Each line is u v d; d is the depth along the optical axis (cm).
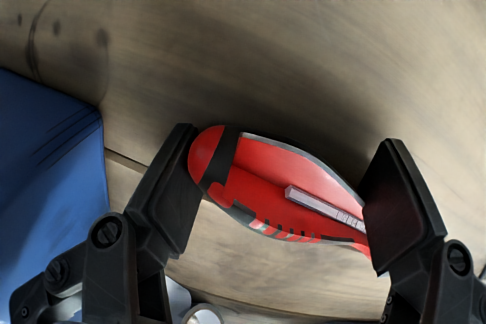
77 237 8.7
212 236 12.8
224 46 6.3
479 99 5.3
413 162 5.2
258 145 6.2
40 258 5.7
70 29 6.1
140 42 6.4
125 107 8.1
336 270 13.9
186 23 6.0
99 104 8.2
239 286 17.4
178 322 17.3
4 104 5.3
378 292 16.3
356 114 7.0
